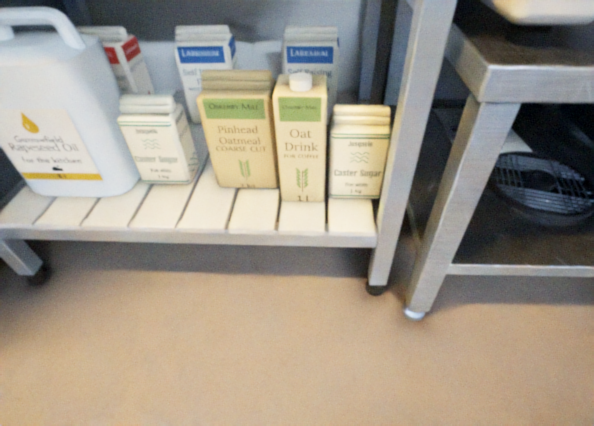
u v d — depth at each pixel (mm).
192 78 693
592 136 776
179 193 597
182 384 534
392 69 803
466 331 594
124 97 528
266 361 560
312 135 488
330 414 502
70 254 727
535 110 838
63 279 680
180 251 732
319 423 493
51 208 571
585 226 551
